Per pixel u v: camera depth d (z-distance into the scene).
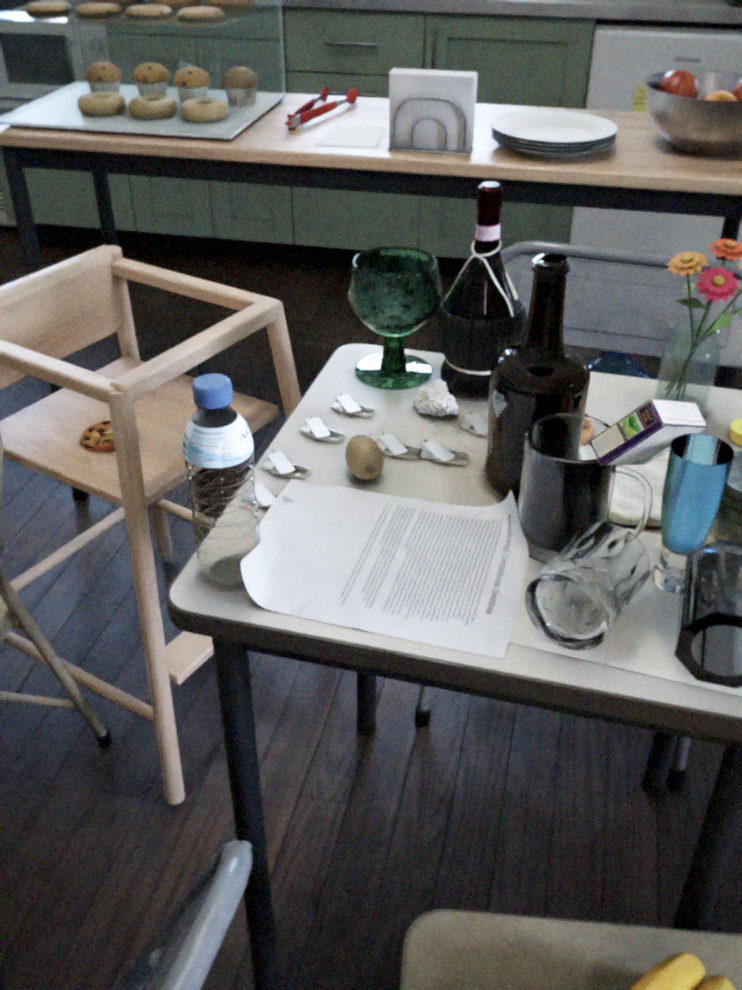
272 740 1.728
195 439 0.850
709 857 0.951
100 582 2.086
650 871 1.514
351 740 1.728
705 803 1.620
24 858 1.528
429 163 1.689
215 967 1.383
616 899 1.474
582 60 2.954
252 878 1.183
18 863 1.521
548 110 1.825
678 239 3.139
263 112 1.925
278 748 1.713
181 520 2.274
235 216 3.479
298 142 1.777
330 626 0.894
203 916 0.612
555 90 3.024
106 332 1.692
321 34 3.072
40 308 1.554
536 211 3.242
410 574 0.956
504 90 3.056
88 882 1.494
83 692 1.821
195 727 1.752
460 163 1.679
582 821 1.589
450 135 1.706
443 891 1.484
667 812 1.605
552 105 3.050
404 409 1.228
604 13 2.852
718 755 1.704
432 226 3.337
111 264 1.653
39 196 3.591
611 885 1.493
